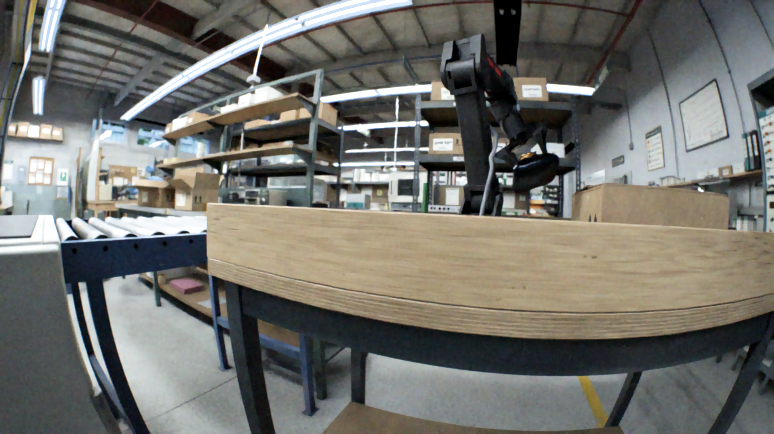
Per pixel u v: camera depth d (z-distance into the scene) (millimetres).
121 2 1655
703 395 537
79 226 448
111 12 1606
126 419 369
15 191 1944
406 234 281
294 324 364
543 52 3543
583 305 218
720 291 145
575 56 3350
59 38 1525
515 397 1144
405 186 4511
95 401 74
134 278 2319
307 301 324
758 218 738
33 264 56
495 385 1280
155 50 2688
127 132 5210
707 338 161
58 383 52
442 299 268
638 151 3220
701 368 755
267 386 1182
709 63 1112
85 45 2202
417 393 1250
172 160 2601
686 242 173
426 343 299
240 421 871
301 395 1159
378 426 719
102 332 315
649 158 2871
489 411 1060
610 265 209
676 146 2136
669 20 1541
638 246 198
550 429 844
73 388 62
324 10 2295
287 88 5326
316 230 318
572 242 224
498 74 589
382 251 290
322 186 5082
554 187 8520
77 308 527
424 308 275
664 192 311
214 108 4303
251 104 2014
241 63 4030
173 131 2514
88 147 4081
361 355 858
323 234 315
